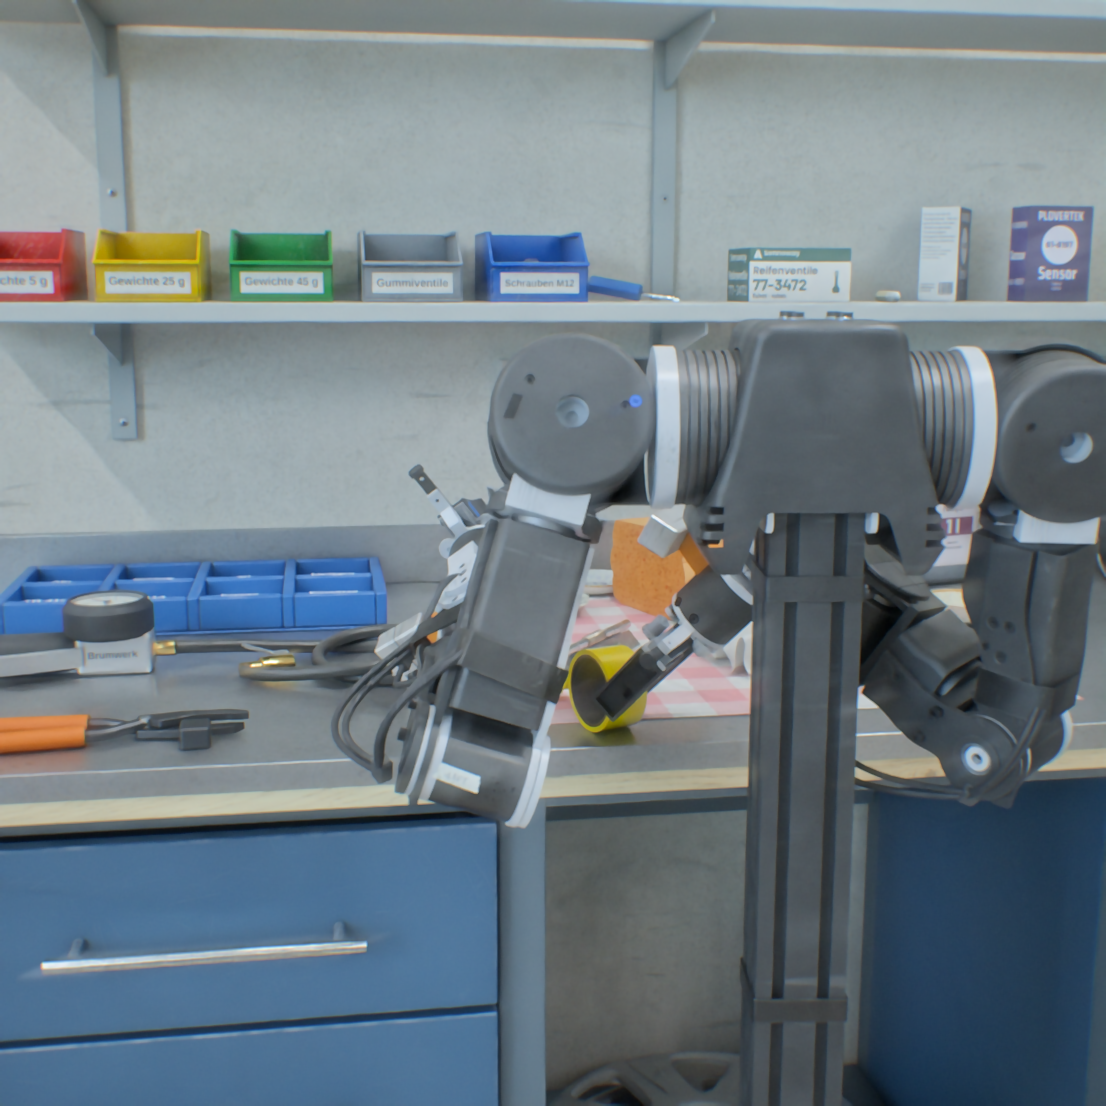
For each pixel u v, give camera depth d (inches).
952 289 68.04
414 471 45.51
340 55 65.92
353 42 65.91
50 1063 45.17
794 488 34.62
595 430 34.56
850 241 71.25
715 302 63.07
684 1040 77.70
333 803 44.37
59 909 44.33
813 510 34.72
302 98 65.99
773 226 70.50
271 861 45.13
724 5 58.92
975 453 34.71
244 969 45.62
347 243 67.46
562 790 45.48
